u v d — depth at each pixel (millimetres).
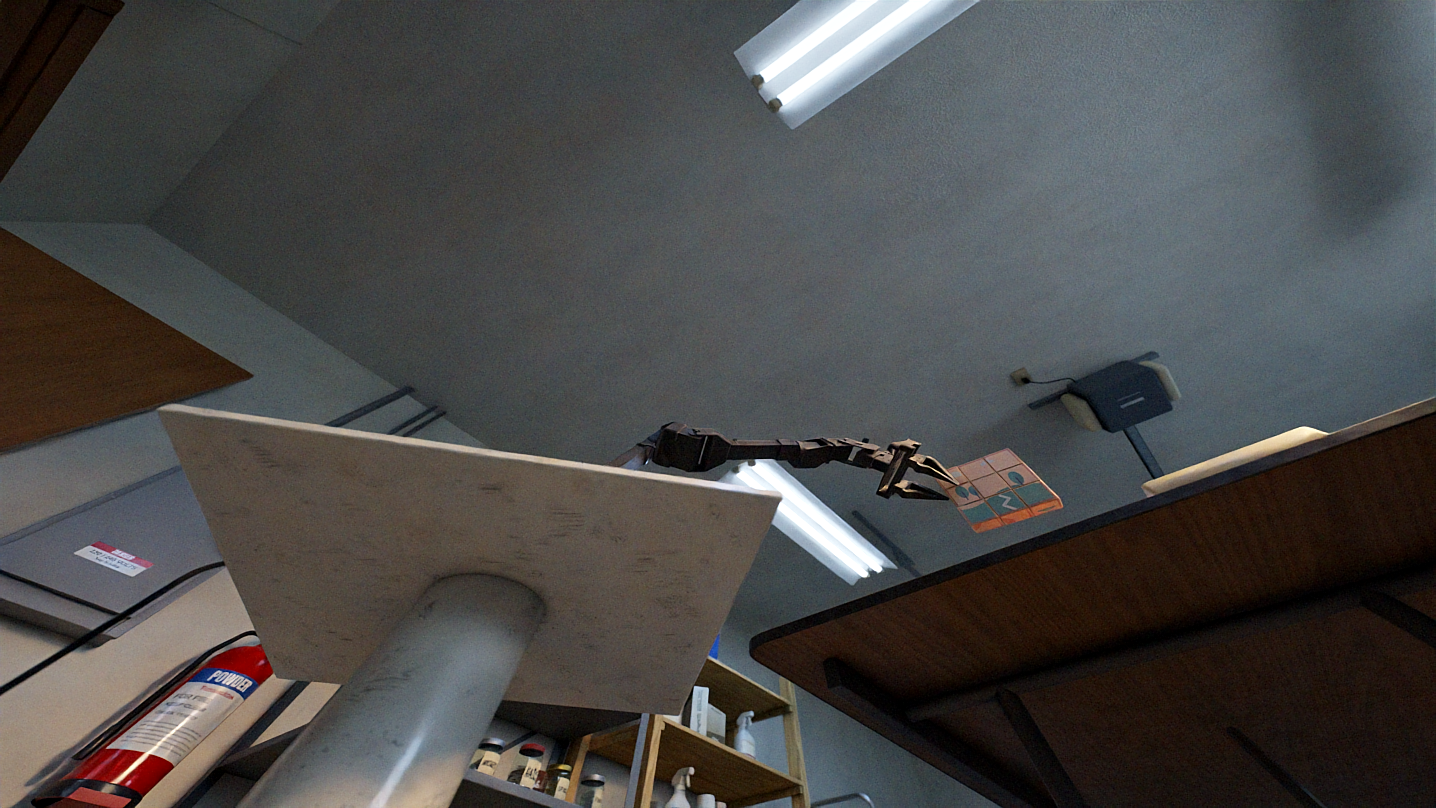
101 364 1407
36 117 1336
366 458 340
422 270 2049
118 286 1708
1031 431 2502
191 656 1216
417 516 372
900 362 2282
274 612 442
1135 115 1727
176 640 1215
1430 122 1734
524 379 2343
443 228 1954
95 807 884
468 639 351
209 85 1566
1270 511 419
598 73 1666
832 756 2987
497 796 1184
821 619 514
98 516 1187
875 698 555
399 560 401
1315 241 1966
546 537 385
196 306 1878
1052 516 2843
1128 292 2088
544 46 1625
